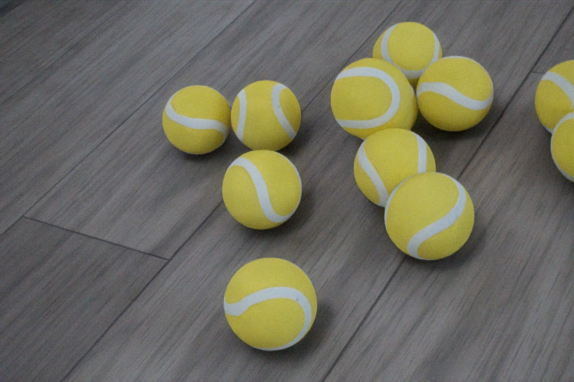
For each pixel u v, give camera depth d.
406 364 0.625
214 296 0.726
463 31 0.949
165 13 1.161
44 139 0.987
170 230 0.807
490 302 0.650
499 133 0.800
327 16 1.048
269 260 0.646
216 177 0.853
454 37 0.944
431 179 0.669
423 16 0.994
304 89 0.936
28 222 0.871
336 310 0.681
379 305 0.674
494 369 0.604
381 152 0.716
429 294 0.671
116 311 0.741
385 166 0.713
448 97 0.775
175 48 1.079
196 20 1.124
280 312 0.622
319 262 0.727
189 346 0.689
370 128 0.737
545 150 0.767
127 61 1.083
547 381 0.586
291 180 0.742
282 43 1.024
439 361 0.620
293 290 0.628
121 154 0.925
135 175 0.889
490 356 0.613
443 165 0.784
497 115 0.821
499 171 0.760
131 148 0.929
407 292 0.678
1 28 1.253
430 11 0.999
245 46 1.040
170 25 1.130
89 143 0.957
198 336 0.695
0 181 0.941
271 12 1.091
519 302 0.644
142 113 0.979
